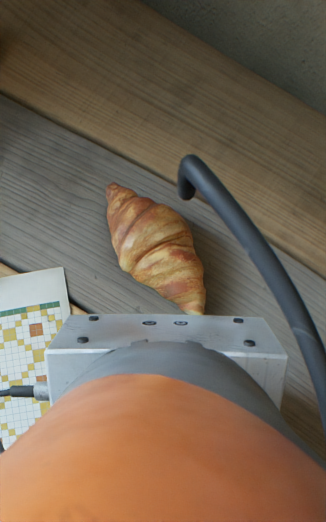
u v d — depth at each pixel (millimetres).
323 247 339
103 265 342
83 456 67
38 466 72
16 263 345
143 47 351
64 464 67
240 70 348
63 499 57
